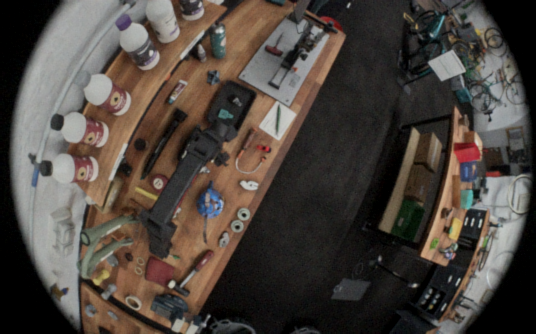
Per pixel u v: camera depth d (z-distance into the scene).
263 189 0.789
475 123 2.718
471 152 0.984
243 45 0.805
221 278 1.502
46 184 0.300
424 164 1.662
